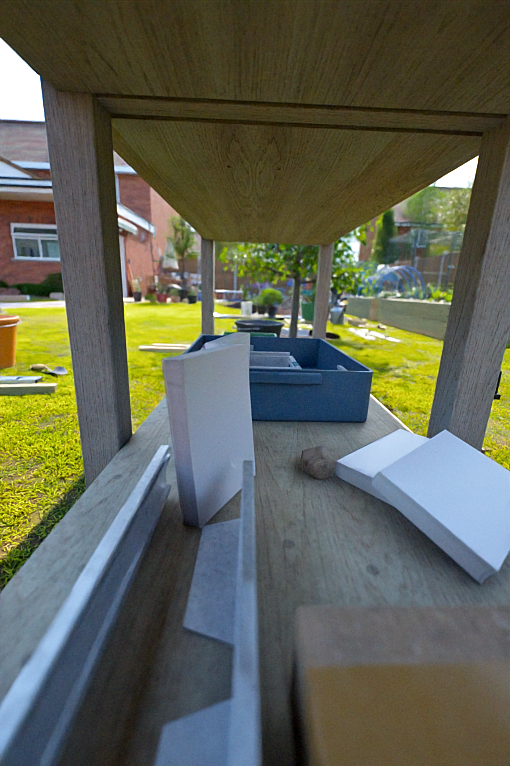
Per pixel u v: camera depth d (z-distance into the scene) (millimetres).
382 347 2947
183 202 915
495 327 487
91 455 534
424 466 397
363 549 342
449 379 533
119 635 249
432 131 474
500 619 182
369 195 782
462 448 454
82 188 433
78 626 192
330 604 280
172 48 324
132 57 339
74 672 197
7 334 1730
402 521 387
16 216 9632
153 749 189
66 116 412
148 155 593
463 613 184
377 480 373
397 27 288
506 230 452
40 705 156
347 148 533
